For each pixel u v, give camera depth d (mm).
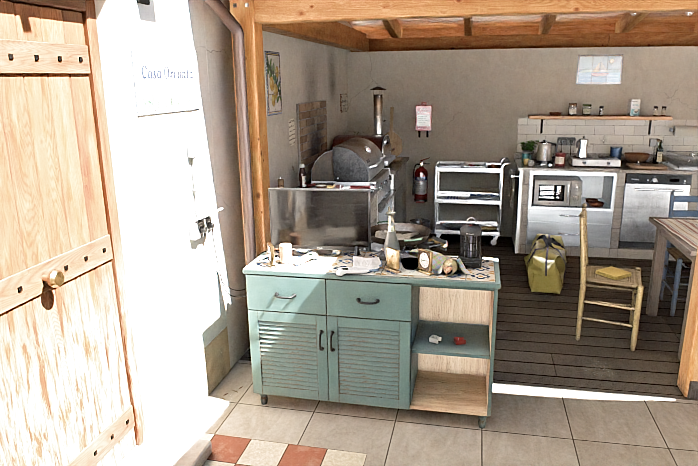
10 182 1892
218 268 3149
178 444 2709
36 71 1970
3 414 1894
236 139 3520
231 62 3400
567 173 5555
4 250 1878
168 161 2747
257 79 3238
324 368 2979
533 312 4371
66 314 2188
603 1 2750
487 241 6317
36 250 2021
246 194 3314
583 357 3647
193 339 3070
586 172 5514
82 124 2235
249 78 3229
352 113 6527
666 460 2631
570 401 3147
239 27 3072
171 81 2724
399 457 2705
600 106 5782
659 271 4165
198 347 3131
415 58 6226
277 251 3216
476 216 6518
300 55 4707
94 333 2360
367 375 2945
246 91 3188
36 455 2050
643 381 3338
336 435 2884
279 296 2884
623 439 2798
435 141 6405
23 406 1982
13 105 1889
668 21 5962
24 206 1958
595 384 3318
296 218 3054
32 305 2019
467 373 3246
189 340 3026
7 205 1883
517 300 4615
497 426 2934
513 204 6394
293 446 2799
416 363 3185
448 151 6402
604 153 6042
